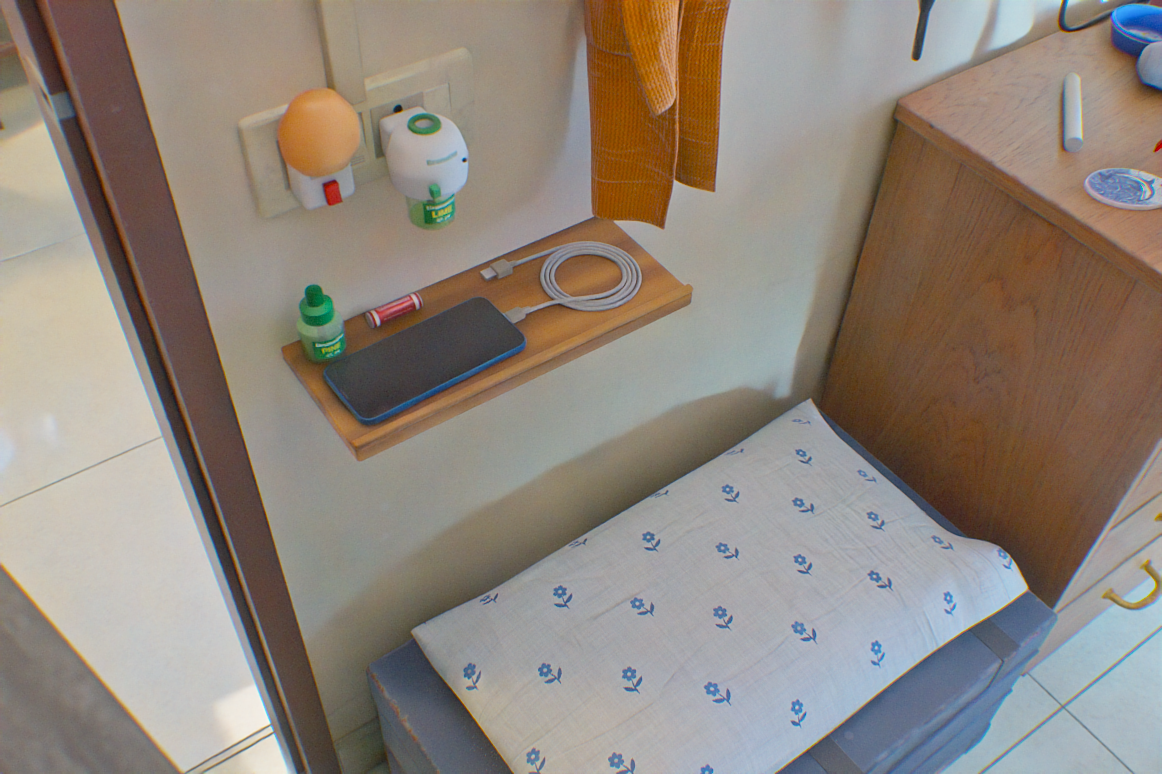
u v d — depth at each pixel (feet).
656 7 2.630
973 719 4.677
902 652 4.002
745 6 3.395
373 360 3.083
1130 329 3.723
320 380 3.064
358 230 3.048
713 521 4.187
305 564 3.847
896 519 4.286
